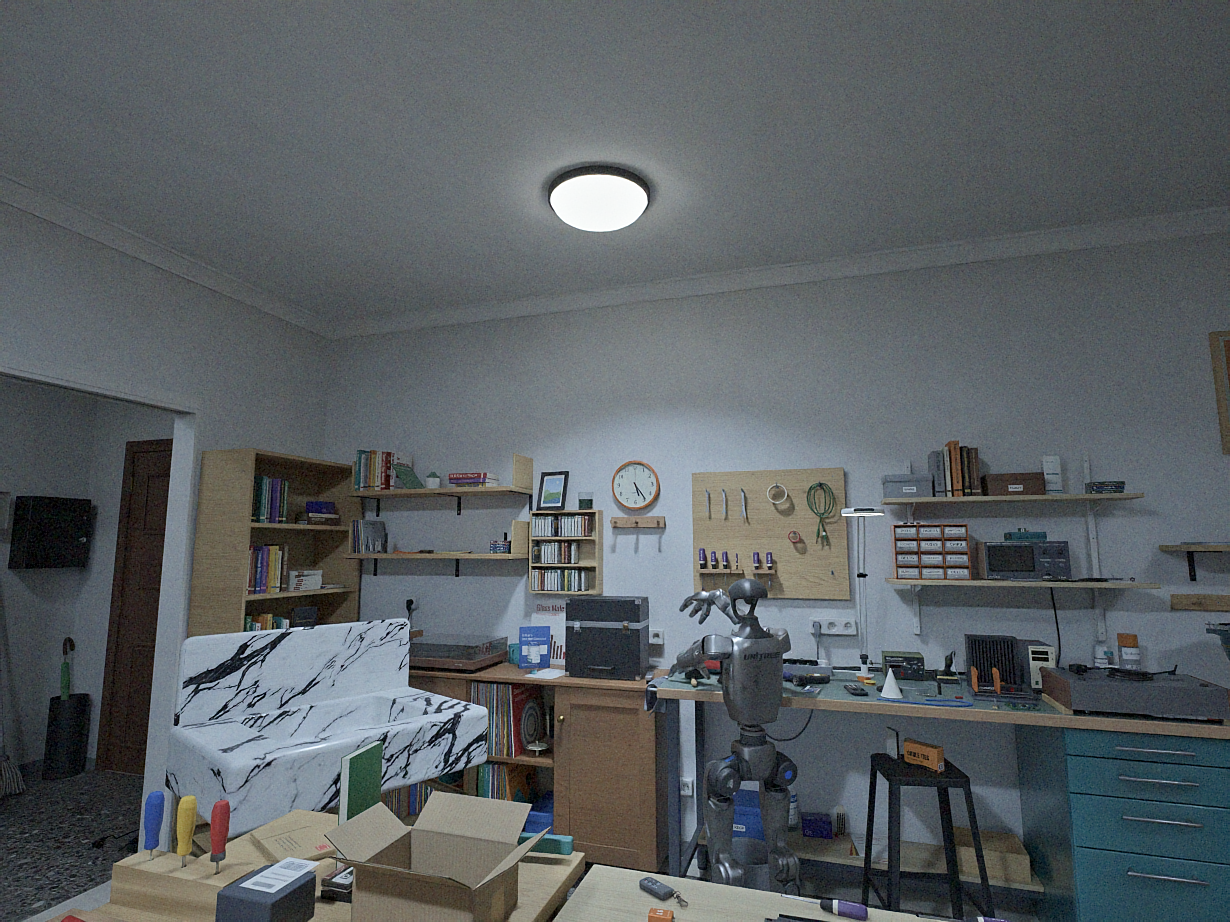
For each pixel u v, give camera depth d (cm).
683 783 308.7
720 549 315.8
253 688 229.8
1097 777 207.1
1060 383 282.3
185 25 173.1
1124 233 279.2
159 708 303.0
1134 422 272.1
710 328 334.0
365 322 396.3
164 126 214.7
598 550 329.9
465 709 234.7
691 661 232.5
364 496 367.3
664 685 255.4
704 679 267.0
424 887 113.2
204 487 316.3
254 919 111.9
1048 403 282.8
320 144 224.3
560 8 167.7
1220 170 239.9
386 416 389.6
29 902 267.1
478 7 167.4
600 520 334.7
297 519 361.3
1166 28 174.2
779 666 226.9
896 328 305.9
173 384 308.8
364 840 125.2
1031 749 246.6
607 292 348.9
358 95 200.0
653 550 329.1
